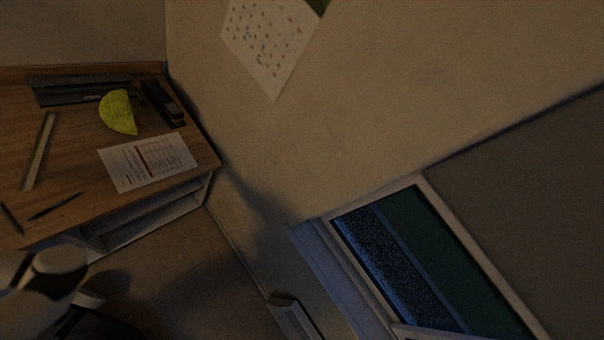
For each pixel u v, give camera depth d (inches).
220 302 56.55
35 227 23.85
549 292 15.36
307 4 17.21
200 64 33.33
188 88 40.16
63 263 15.85
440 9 12.02
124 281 49.02
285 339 60.20
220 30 26.43
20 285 14.98
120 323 42.73
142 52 37.53
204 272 57.91
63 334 36.81
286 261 41.63
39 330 13.35
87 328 38.97
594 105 10.75
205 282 56.95
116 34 32.72
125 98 30.50
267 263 49.76
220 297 57.08
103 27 30.94
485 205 15.94
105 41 32.59
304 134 23.73
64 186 26.79
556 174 12.70
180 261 56.31
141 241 54.08
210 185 55.48
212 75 32.18
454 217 17.47
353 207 30.60
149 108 37.46
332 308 36.37
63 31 28.52
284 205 33.23
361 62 16.26
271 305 50.73
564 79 10.05
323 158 23.23
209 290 56.57
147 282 50.99
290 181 29.39
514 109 11.63
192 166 36.50
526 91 11.05
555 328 16.02
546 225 13.97
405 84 14.81
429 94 14.08
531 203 14.05
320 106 20.63
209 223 64.48
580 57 9.49
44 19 26.41
